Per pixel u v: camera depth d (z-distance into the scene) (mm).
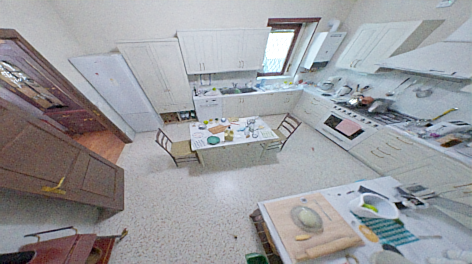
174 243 1429
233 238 1452
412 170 1661
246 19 2164
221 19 2107
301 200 1014
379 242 817
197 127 2027
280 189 1894
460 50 1330
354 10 2280
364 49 2028
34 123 1151
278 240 837
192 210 1695
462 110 1553
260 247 1386
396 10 1849
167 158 2426
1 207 943
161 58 2083
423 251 780
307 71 3181
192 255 1348
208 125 2064
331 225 881
